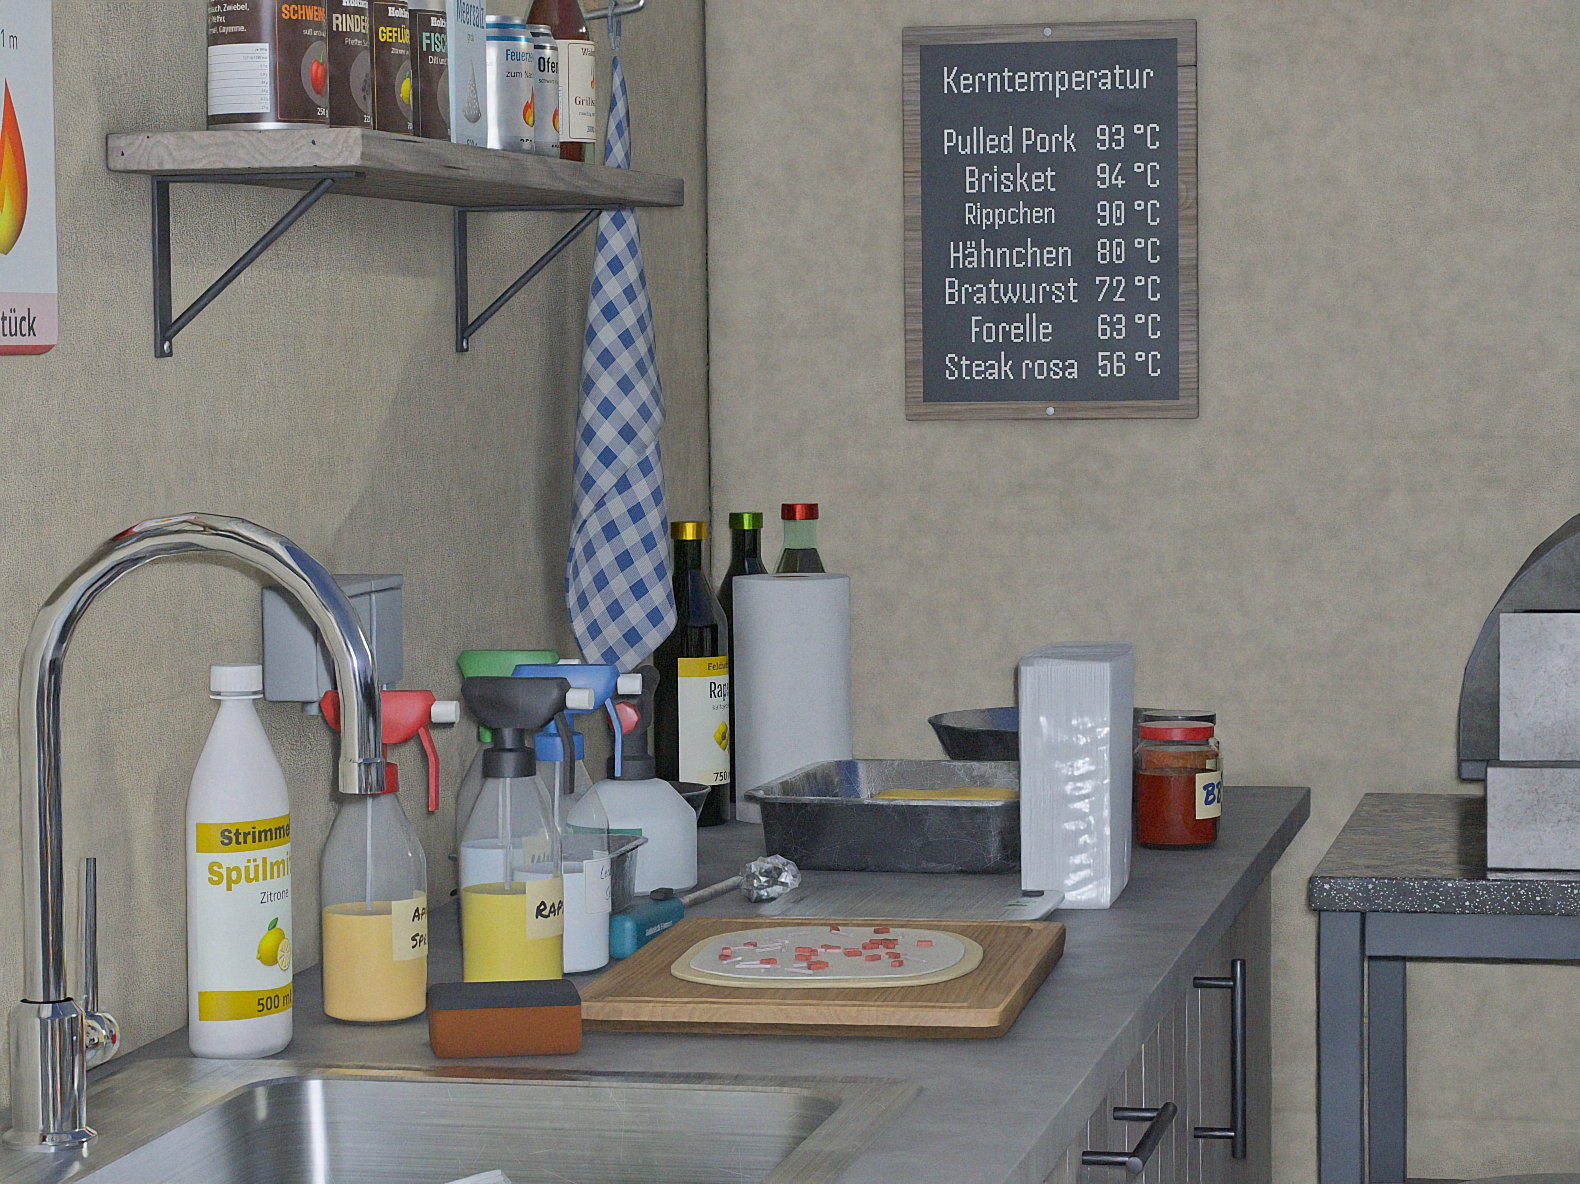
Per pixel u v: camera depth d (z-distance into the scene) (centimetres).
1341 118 404.0
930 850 343.3
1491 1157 407.3
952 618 415.5
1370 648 406.7
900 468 415.7
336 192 298.4
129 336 261.6
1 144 230.0
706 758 377.7
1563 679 348.6
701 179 416.7
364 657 223.9
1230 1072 370.5
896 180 413.9
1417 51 402.0
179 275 270.4
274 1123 249.7
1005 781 371.3
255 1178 248.0
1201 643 410.2
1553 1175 404.1
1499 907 340.1
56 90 249.6
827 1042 261.9
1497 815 345.6
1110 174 407.9
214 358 276.9
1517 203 400.9
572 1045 258.1
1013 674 414.5
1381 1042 402.1
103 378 257.2
